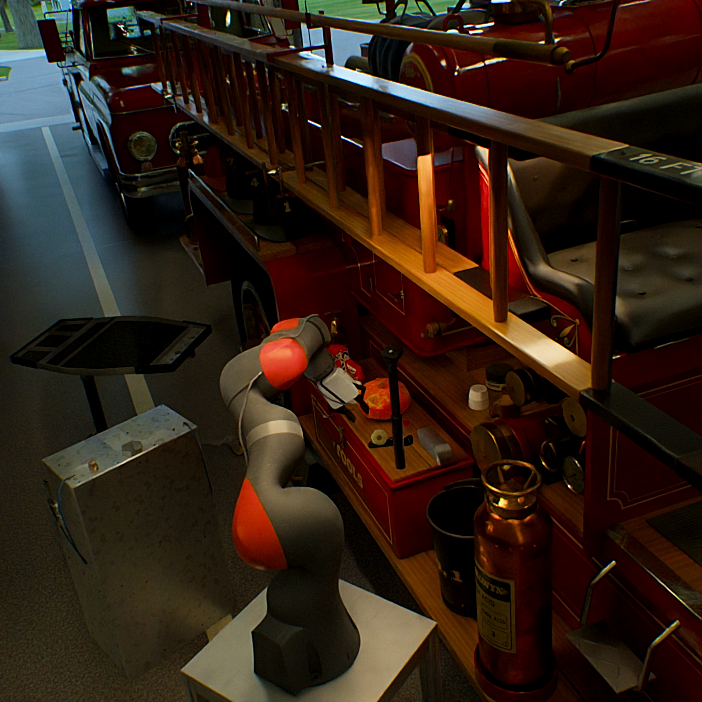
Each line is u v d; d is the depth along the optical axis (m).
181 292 6.156
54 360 3.613
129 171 6.665
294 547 1.756
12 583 3.445
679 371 1.772
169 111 6.577
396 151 2.705
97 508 2.617
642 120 2.078
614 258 1.312
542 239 2.100
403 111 2.021
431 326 2.614
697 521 1.917
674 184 1.101
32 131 12.595
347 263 3.207
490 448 2.179
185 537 2.890
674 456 1.248
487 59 2.248
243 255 3.792
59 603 3.306
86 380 3.486
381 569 3.274
